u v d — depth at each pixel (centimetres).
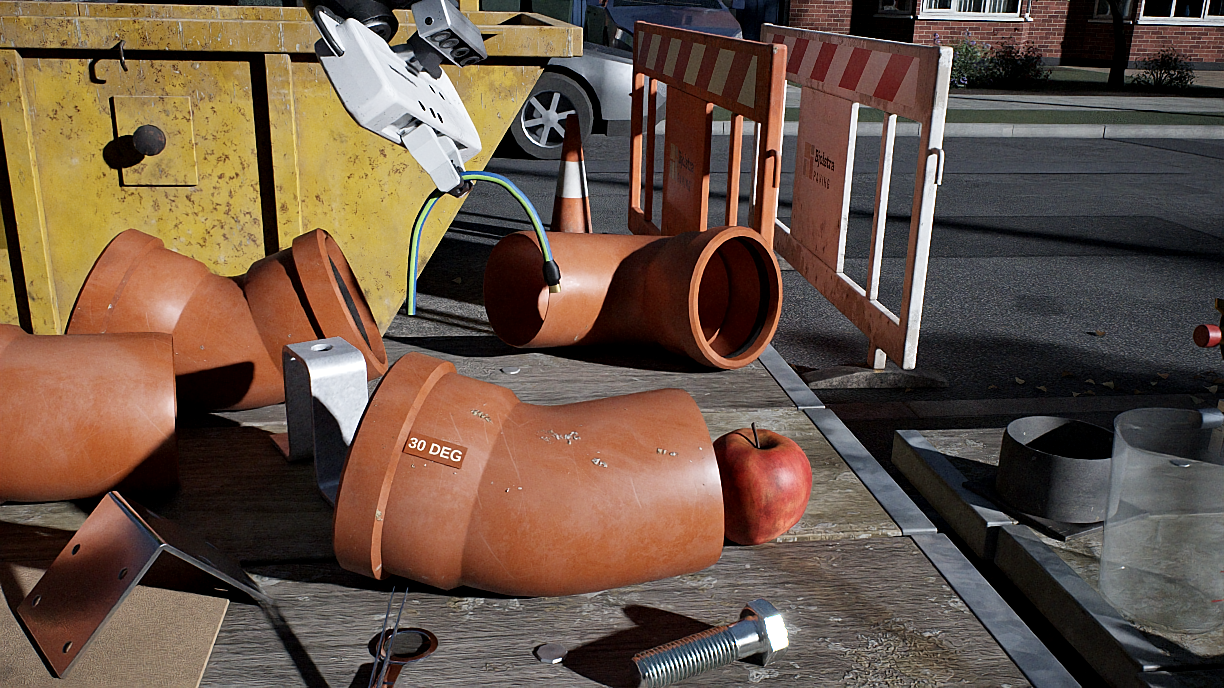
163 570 63.9
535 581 58.6
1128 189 684.4
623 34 1317.8
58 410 66.7
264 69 268.2
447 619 60.3
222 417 87.4
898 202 620.5
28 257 271.7
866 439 287.1
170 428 69.2
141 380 68.9
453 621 60.1
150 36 258.2
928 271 465.6
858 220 567.7
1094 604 86.0
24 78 261.0
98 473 68.7
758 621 56.2
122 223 275.5
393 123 77.7
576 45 276.6
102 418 67.6
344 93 72.7
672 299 96.1
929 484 111.0
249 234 280.7
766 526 66.6
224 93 268.8
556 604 62.0
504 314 104.9
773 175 267.2
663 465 58.4
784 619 61.1
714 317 107.4
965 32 1787.8
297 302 83.0
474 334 365.3
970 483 106.0
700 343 96.0
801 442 85.4
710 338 105.6
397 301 291.7
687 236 100.0
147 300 81.8
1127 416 307.7
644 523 58.0
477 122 279.4
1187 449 116.7
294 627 59.2
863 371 322.1
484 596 62.7
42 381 66.9
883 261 481.2
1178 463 112.8
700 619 60.9
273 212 279.7
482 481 57.1
